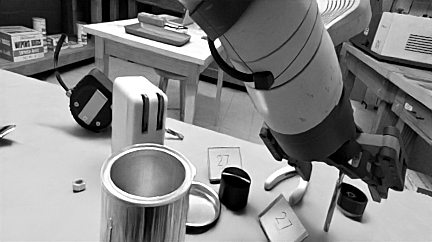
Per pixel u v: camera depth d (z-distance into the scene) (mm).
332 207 335
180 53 1474
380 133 2128
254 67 190
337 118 233
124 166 260
